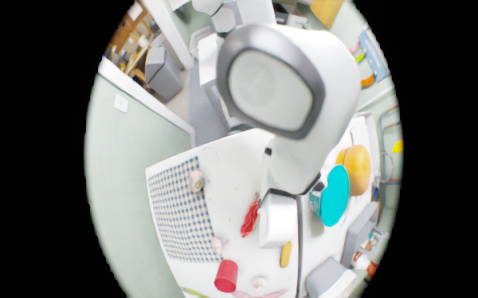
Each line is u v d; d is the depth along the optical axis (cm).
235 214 35.7
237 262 34.0
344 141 34.3
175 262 34.8
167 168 38.4
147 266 25.0
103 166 13.8
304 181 13.6
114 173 21.1
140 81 146.0
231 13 32.4
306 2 59.4
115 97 20.0
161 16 45.0
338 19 39.4
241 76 8.1
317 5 50.6
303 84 6.7
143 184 44.4
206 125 141.7
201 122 142.5
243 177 36.5
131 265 14.8
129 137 35.1
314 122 8.7
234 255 34.4
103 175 13.3
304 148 11.6
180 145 103.0
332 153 34.5
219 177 36.9
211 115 142.3
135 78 115.8
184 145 111.8
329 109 7.7
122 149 28.7
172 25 66.4
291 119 8.6
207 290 32.8
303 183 13.9
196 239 35.4
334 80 6.2
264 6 10.0
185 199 36.9
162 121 73.7
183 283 33.4
